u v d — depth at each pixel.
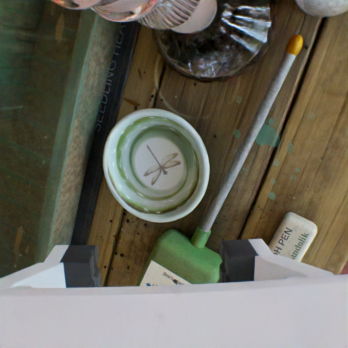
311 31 0.262
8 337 0.059
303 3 0.227
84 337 0.060
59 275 0.108
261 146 0.294
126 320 0.065
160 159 0.317
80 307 0.069
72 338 0.059
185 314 0.067
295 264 0.104
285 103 0.280
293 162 0.287
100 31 0.282
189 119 0.310
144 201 0.327
